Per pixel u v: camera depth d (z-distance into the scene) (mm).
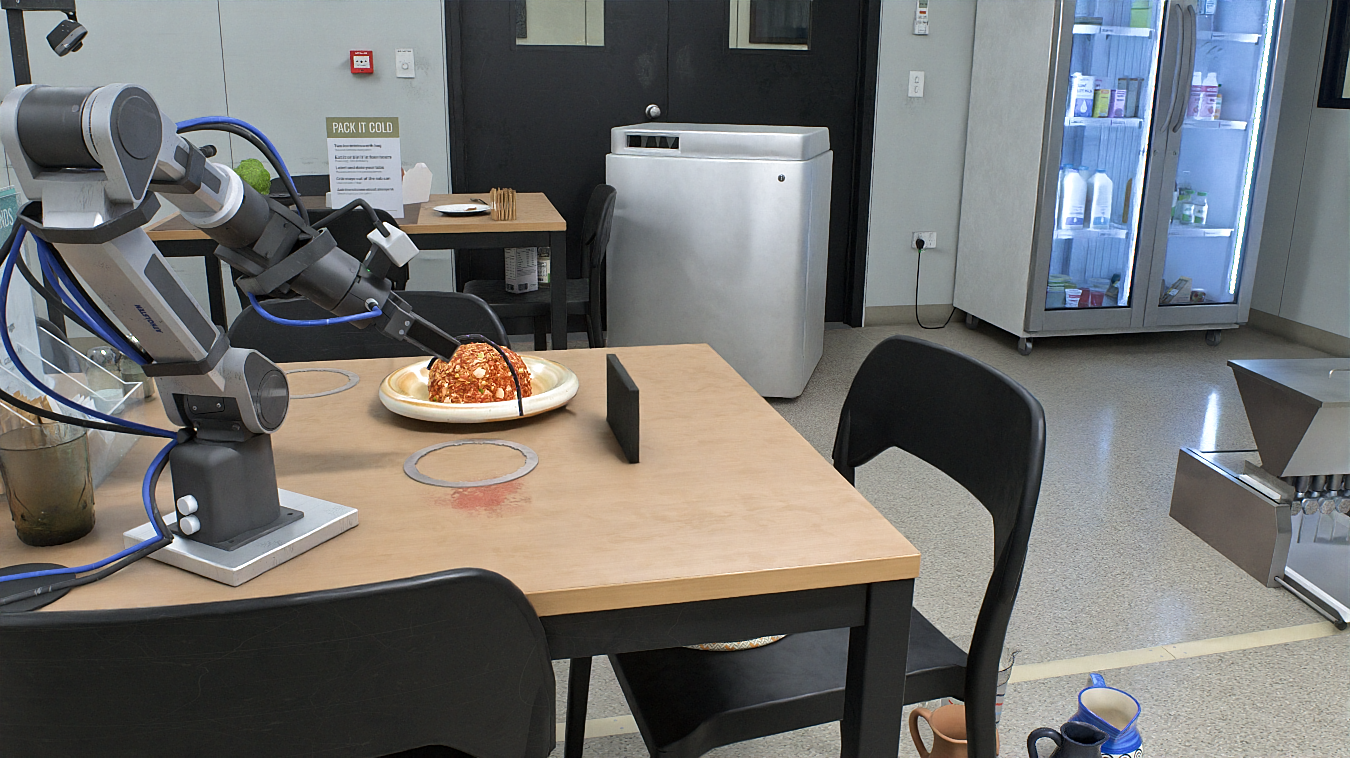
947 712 1638
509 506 1055
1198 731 1901
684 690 1235
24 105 705
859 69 4699
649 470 1156
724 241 3636
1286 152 4822
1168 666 2119
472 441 1232
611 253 3792
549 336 4719
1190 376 4245
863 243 4875
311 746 797
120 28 3945
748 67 4608
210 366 858
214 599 856
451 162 4359
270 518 954
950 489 3041
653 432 1279
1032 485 1182
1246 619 2306
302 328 1740
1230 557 2591
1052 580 2490
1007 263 4504
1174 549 2658
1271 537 2432
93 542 954
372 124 3022
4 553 927
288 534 941
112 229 724
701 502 1072
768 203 3574
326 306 1004
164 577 891
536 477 1131
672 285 3730
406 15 4169
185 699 749
